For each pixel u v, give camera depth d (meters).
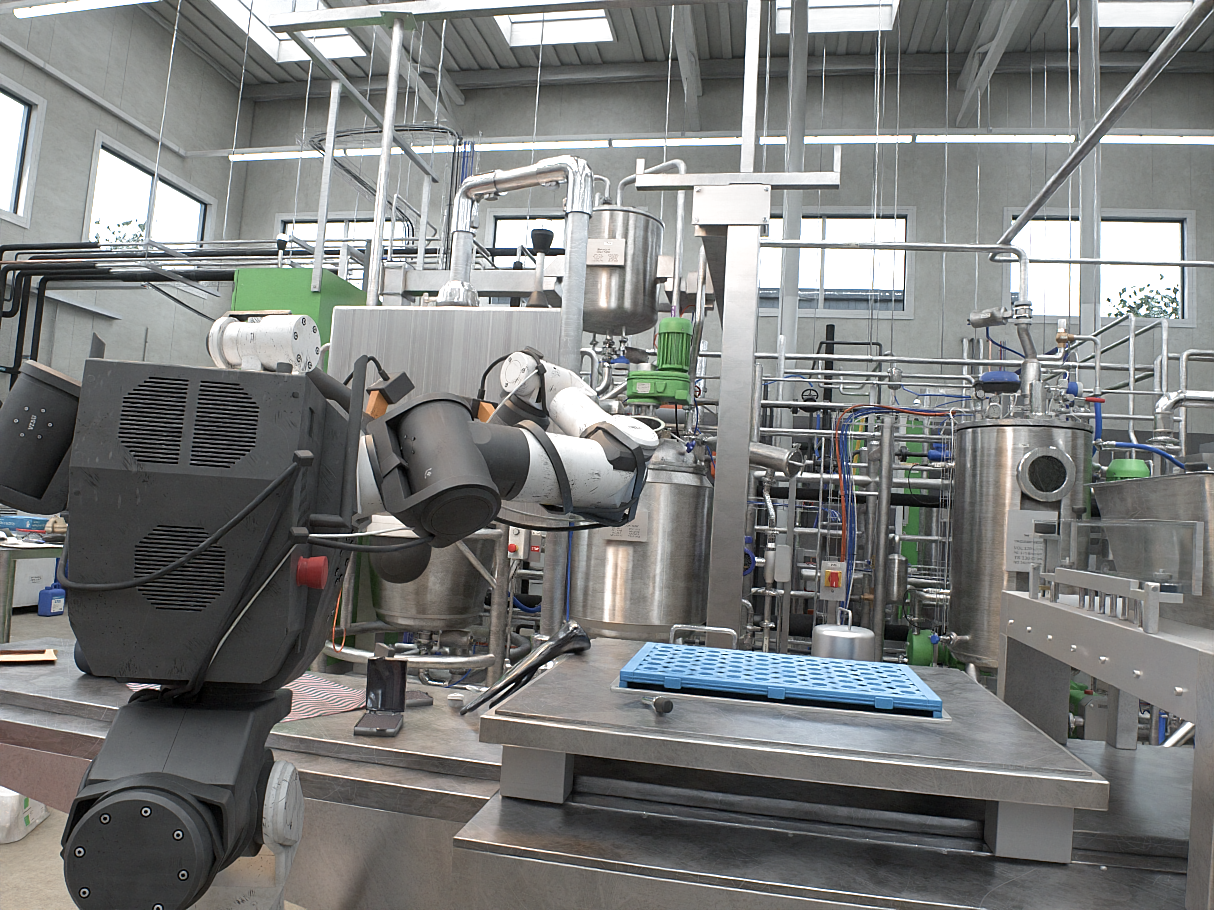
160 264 6.524
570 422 1.206
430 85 9.770
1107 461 8.318
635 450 1.049
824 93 9.173
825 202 9.080
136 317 8.821
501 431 0.956
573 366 1.764
